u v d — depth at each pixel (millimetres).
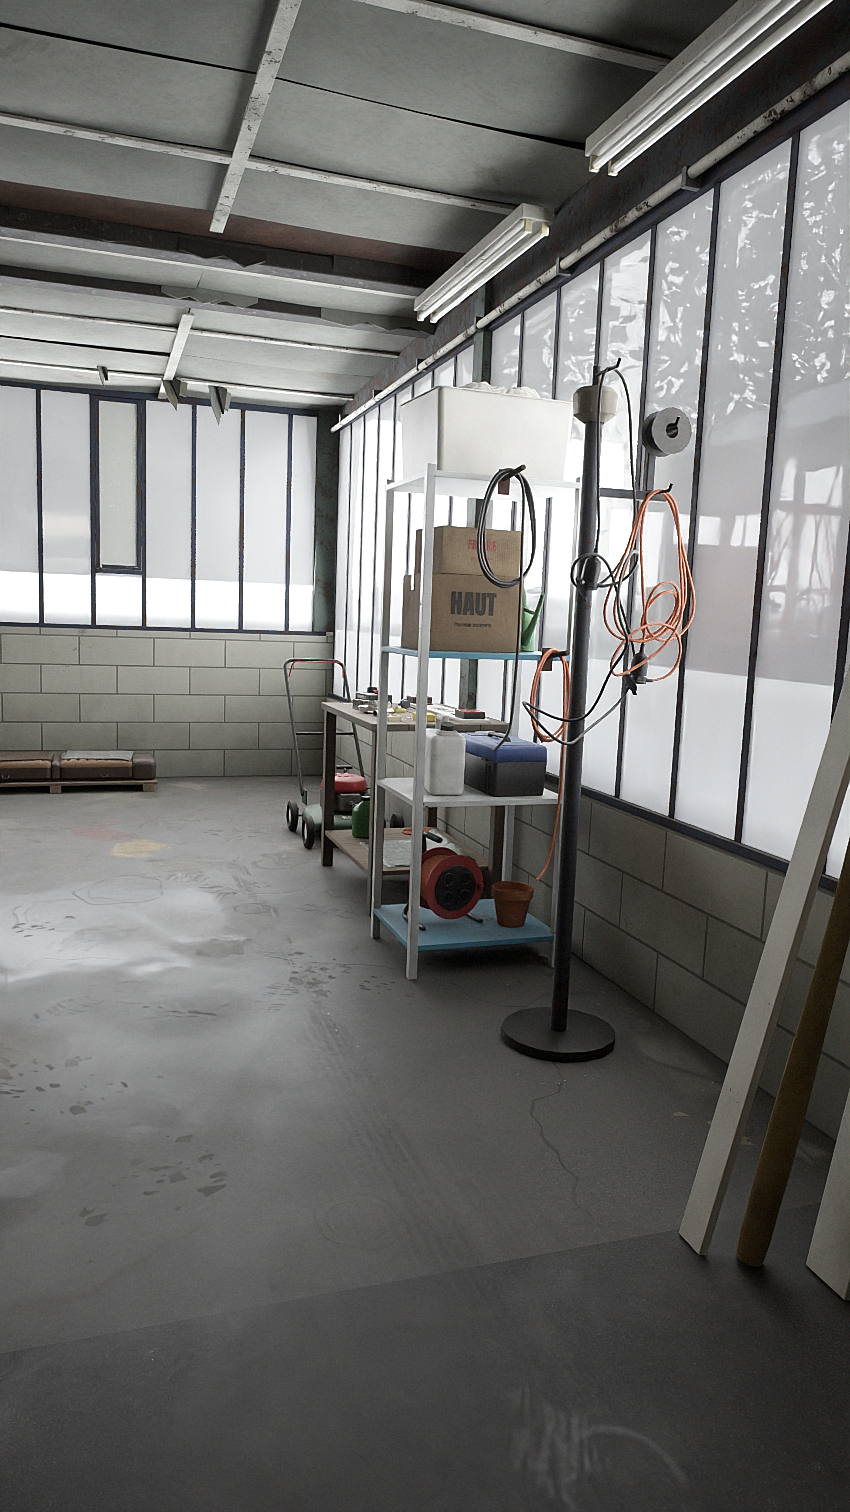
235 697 7425
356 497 6904
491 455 3370
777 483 2740
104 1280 1881
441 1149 2388
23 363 6224
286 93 3197
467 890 3688
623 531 3518
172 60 3030
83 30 2887
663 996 3221
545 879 4036
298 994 3313
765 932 2737
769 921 2720
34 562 6901
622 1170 2327
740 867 2838
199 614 7300
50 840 5296
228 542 7293
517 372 4355
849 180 2474
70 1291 1848
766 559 2787
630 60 2931
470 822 4810
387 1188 2217
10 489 6789
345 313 5171
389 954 3734
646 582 3379
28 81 3115
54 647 6979
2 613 6884
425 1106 2593
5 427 6726
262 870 4856
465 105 3190
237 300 4996
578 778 2917
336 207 3964
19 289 4942
